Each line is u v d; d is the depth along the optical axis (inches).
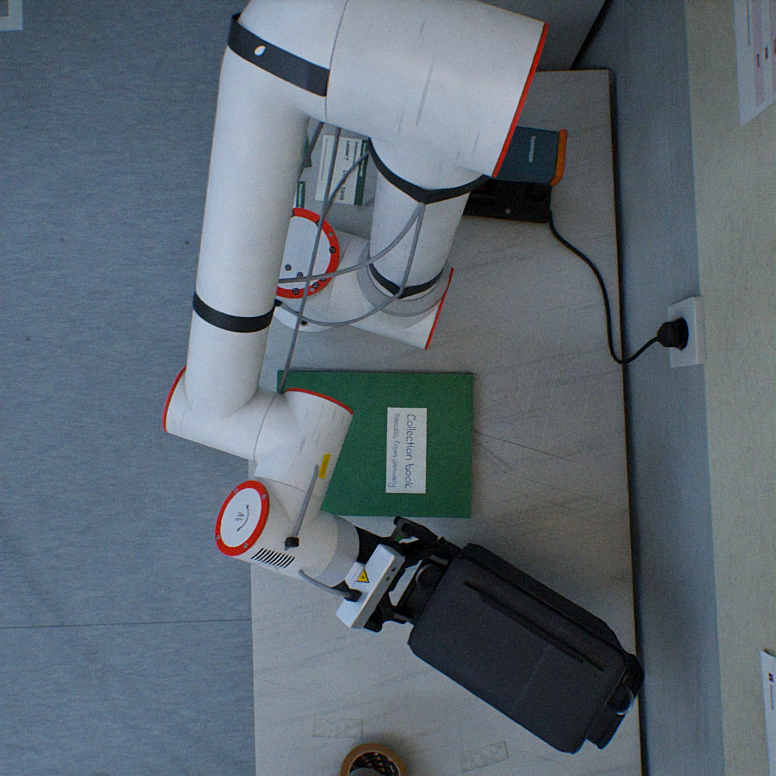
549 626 33.44
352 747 43.15
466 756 43.14
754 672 30.43
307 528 29.27
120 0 79.37
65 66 79.04
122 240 78.22
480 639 33.87
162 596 76.57
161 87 78.96
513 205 43.95
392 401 43.42
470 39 19.88
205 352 27.71
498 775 43.09
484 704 43.27
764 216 28.44
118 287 78.00
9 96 78.88
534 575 43.61
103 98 78.89
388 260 30.92
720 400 32.70
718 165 32.14
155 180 78.51
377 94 20.62
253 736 75.96
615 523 43.76
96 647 76.33
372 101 20.82
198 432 29.87
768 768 29.54
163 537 76.84
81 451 77.22
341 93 20.88
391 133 21.72
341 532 30.79
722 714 33.54
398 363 44.15
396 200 26.32
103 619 76.46
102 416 77.39
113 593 76.58
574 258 44.45
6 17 79.24
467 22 20.00
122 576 76.66
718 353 32.74
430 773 43.09
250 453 30.01
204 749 75.89
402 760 43.12
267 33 20.67
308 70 20.57
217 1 79.39
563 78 44.94
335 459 30.45
